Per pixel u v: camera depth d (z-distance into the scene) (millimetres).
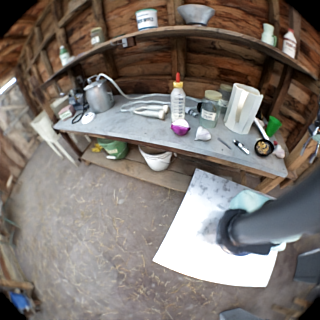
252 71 460
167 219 970
